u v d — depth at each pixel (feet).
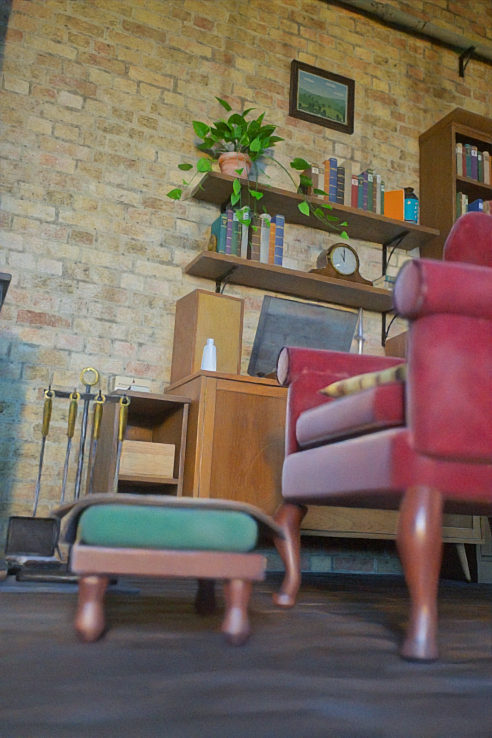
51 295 9.173
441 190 11.501
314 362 5.727
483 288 3.747
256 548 9.675
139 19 10.470
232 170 9.985
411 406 3.735
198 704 2.389
